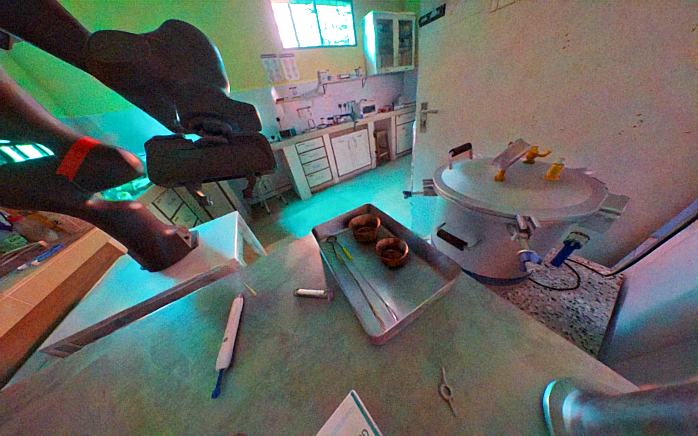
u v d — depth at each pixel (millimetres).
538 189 330
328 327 247
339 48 2446
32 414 212
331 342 231
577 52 497
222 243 608
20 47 1242
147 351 258
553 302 510
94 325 408
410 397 175
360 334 233
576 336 436
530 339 195
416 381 184
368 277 305
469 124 825
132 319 451
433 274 288
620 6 417
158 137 267
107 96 1557
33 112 336
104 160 407
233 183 2185
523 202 326
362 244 377
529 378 170
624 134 495
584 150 572
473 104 774
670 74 405
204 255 567
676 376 245
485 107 743
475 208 357
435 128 974
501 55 630
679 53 387
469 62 715
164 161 259
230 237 632
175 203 1488
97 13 1354
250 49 1957
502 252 393
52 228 732
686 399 86
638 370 303
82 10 1314
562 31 501
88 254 646
